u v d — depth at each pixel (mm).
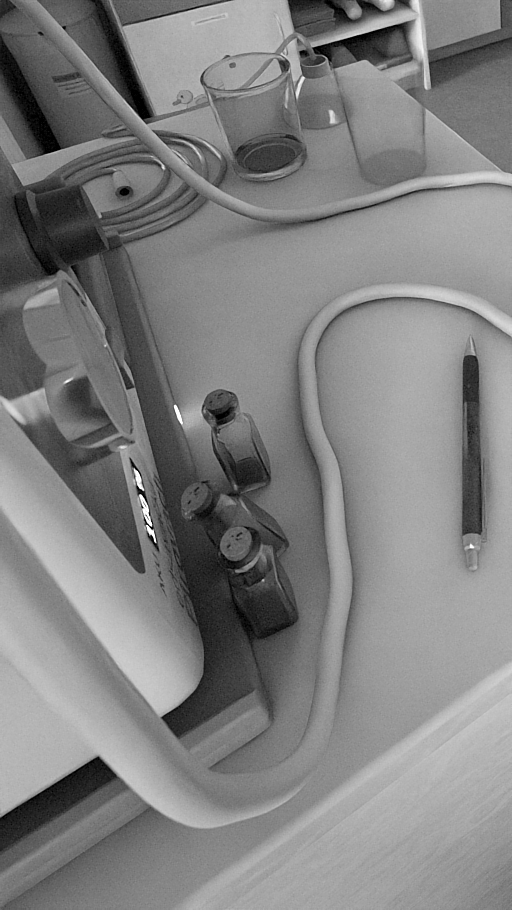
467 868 469
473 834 421
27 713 205
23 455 164
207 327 438
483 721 306
